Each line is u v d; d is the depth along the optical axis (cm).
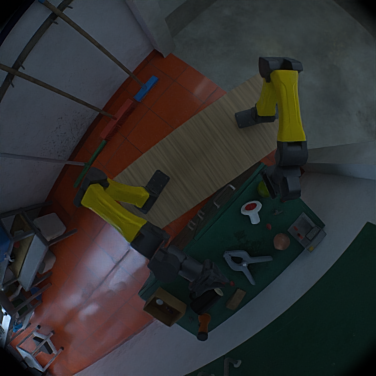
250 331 78.1
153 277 106.8
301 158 50.8
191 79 178.5
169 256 51.3
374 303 21.1
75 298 215.4
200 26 171.9
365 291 24.7
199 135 93.6
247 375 30.4
